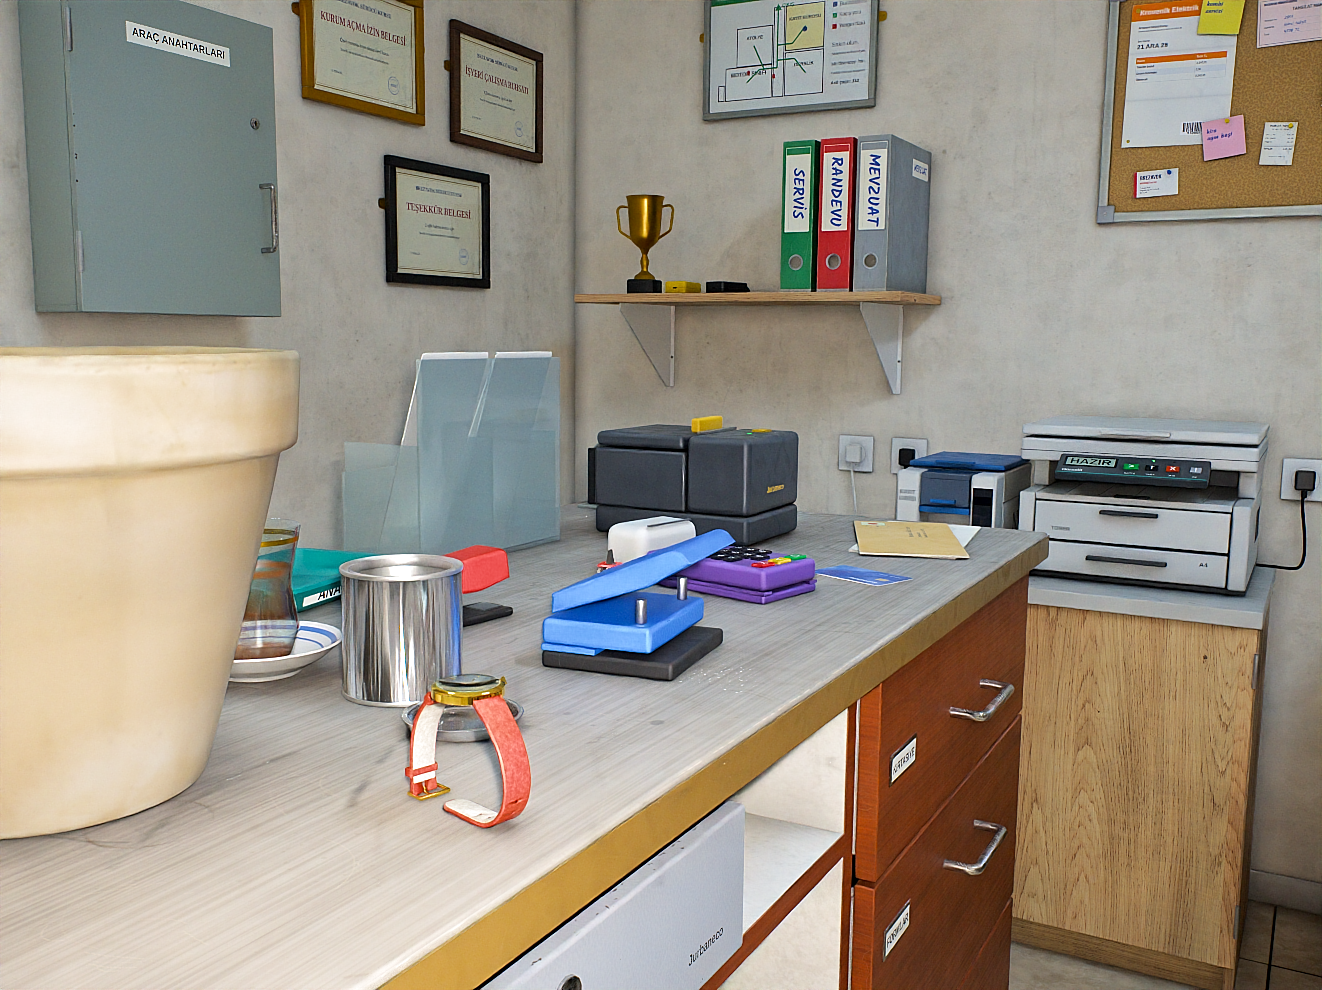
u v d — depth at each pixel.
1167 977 2.248
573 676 0.799
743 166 2.954
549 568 1.166
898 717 0.983
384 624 0.722
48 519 0.488
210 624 0.565
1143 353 2.559
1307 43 2.347
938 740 1.096
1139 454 2.228
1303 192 2.377
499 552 0.955
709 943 0.714
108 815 0.549
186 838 0.538
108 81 1.849
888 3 2.741
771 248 2.942
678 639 0.851
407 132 2.608
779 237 2.929
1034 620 2.246
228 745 0.659
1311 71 2.349
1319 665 2.462
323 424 2.451
